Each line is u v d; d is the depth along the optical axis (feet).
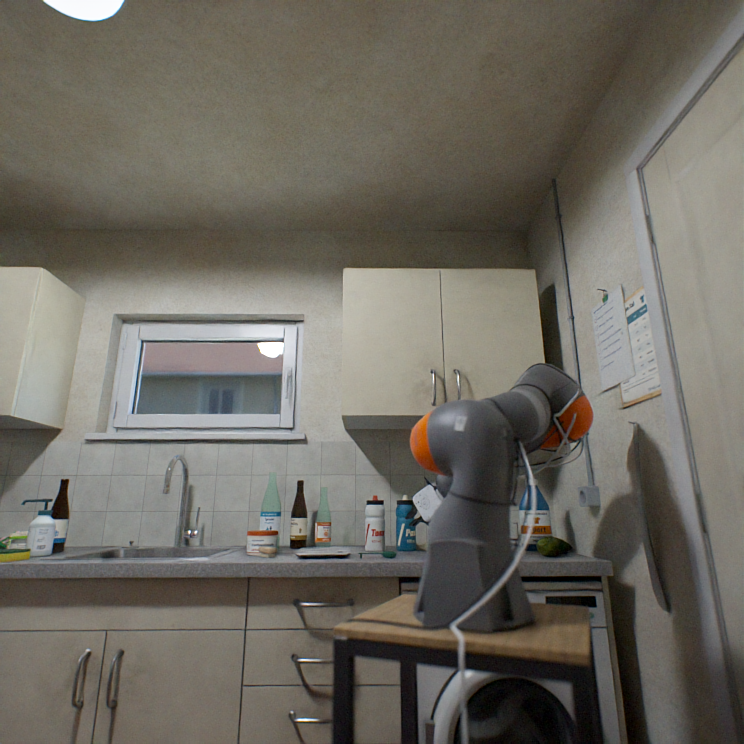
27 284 6.456
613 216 5.178
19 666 4.510
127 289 7.635
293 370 7.521
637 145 4.722
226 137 5.962
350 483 6.856
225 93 5.329
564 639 2.647
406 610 3.399
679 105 4.025
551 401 4.247
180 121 5.714
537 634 2.752
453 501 3.203
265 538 5.384
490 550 3.074
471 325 6.378
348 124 5.764
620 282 5.034
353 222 7.748
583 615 3.230
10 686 4.464
